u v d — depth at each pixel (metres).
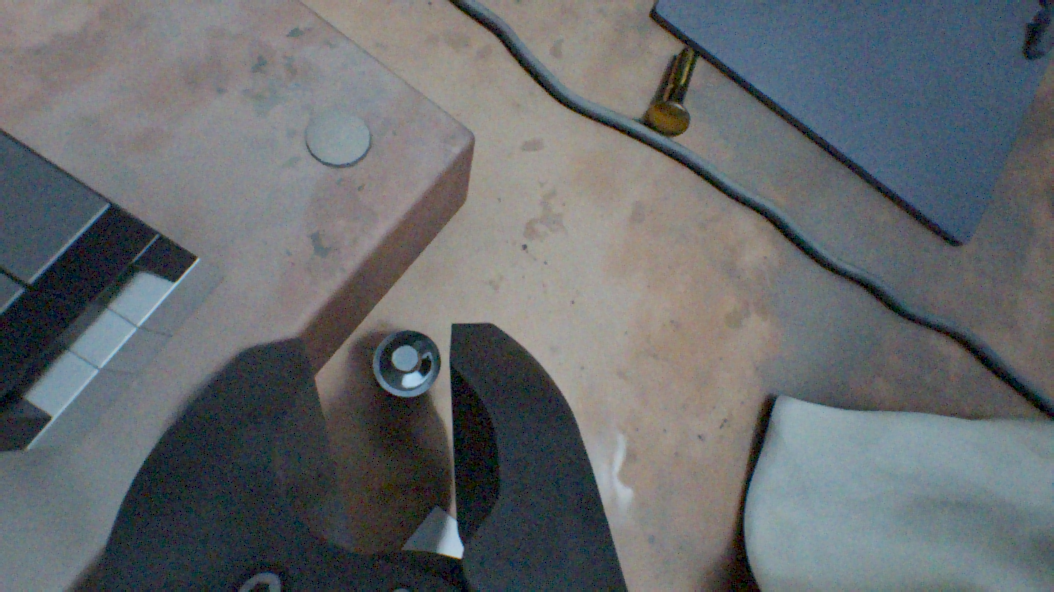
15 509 0.130
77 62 0.159
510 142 0.246
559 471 0.086
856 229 0.270
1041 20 0.317
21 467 0.132
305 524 0.075
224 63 0.168
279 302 0.153
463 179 0.200
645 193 0.253
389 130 0.172
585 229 0.242
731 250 0.253
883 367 0.253
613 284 0.238
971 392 0.258
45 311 0.099
